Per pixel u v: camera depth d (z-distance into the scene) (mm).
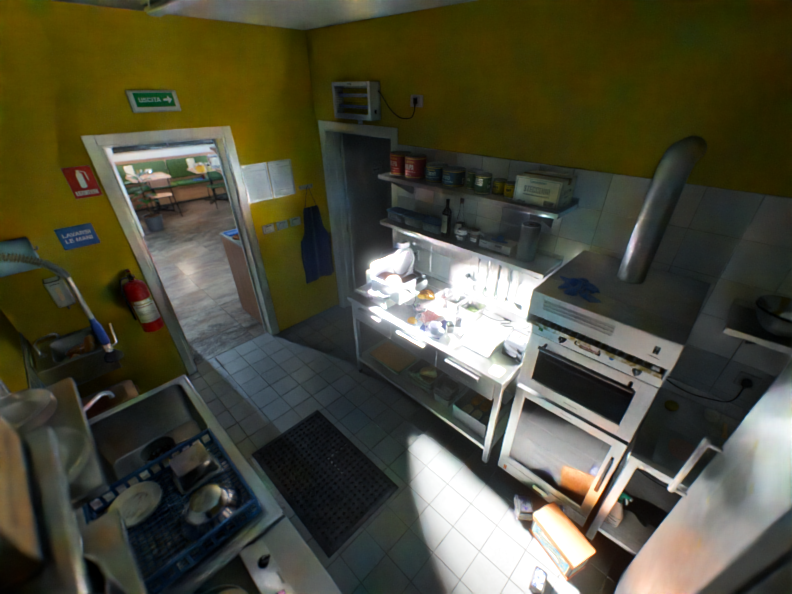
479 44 2029
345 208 3991
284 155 3249
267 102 2972
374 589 1932
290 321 4019
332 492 2385
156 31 2314
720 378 1831
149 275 2801
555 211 1847
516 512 2234
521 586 1944
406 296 2620
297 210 3557
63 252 2385
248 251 3404
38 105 2065
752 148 1440
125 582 734
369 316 2765
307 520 2229
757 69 1350
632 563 1766
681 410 1894
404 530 2189
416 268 3148
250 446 2699
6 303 2276
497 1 1878
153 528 1382
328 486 2419
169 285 4887
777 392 1042
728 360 1775
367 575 1990
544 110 1926
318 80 3097
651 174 1706
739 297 1648
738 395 1777
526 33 1842
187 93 2554
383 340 3508
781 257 1498
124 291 2604
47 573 489
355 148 3572
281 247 3581
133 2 2006
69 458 911
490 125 2171
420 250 3022
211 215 7548
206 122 2706
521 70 1928
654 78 1564
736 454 1116
